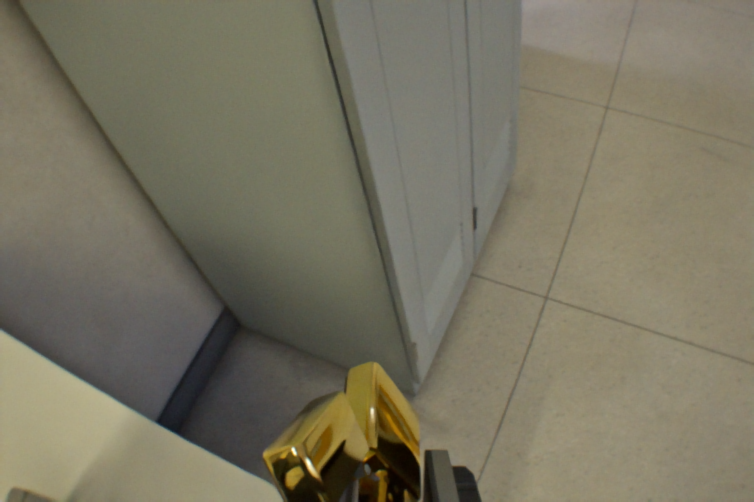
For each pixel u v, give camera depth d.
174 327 1.089
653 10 1.675
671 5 1.680
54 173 0.742
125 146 0.791
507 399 1.115
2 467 0.370
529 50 1.637
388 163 0.622
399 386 1.140
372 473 0.156
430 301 0.962
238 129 0.629
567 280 1.230
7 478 0.365
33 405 0.393
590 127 1.448
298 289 0.945
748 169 1.309
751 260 1.181
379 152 0.592
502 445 1.069
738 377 1.054
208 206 0.833
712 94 1.455
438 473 0.157
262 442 1.141
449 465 0.162
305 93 0.529
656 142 1.393
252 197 0.749
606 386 1.095
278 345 1.252
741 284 1.156
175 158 0.753
